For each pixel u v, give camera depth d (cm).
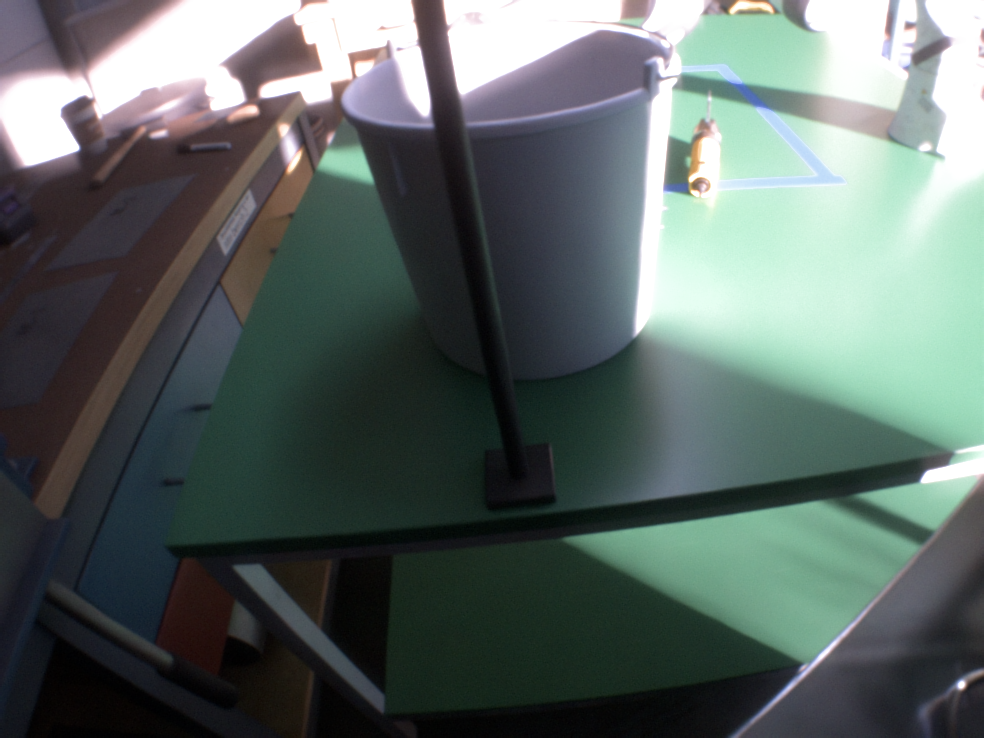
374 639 128.9
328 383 67.1
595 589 109.4
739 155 97.5
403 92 62.1
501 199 47.9
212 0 227.4
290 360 70.5
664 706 114.3
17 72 200.7
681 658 98.8
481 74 66.3
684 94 119.0
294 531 53.8
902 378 60.3
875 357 62.7
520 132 42.9
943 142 93.9
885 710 29.8
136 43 234.7
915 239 77.7
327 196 99.9
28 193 104.4
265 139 102.4
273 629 69.5
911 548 107.4
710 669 96.9
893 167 92.8
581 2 201.7
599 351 63.8
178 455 73.3
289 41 246.4
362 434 61.4
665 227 83.0
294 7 235.6
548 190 47.7
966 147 95.9
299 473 58.5
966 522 37.1
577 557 114.2
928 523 110.5
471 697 97.1
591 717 114.1
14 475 44.9
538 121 42.6
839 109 110.9
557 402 62.2
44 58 216.5
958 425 55.3
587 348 62.6
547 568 113.2
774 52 138.8
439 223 51.1
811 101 114.2
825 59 134.5
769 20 162.7
